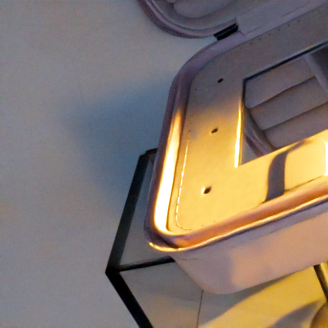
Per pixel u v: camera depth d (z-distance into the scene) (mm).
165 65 330
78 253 409
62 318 445
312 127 224
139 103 344
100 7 318
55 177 379
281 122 235
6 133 367
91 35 327
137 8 315
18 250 415
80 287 425
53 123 359
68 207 390
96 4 317
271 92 250
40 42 333
